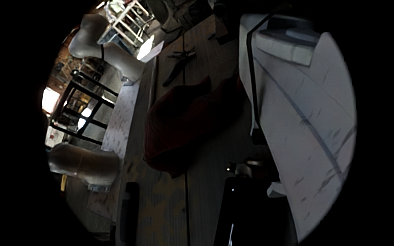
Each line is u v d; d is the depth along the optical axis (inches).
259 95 4.10
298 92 2.35
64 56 202.29
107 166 19.71
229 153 8.49
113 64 27.70
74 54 21.88
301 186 2.06
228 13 11.06
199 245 7.07
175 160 8.45
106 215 17.91
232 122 9.27
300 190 2.07
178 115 8.70
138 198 11.18
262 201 4.99
